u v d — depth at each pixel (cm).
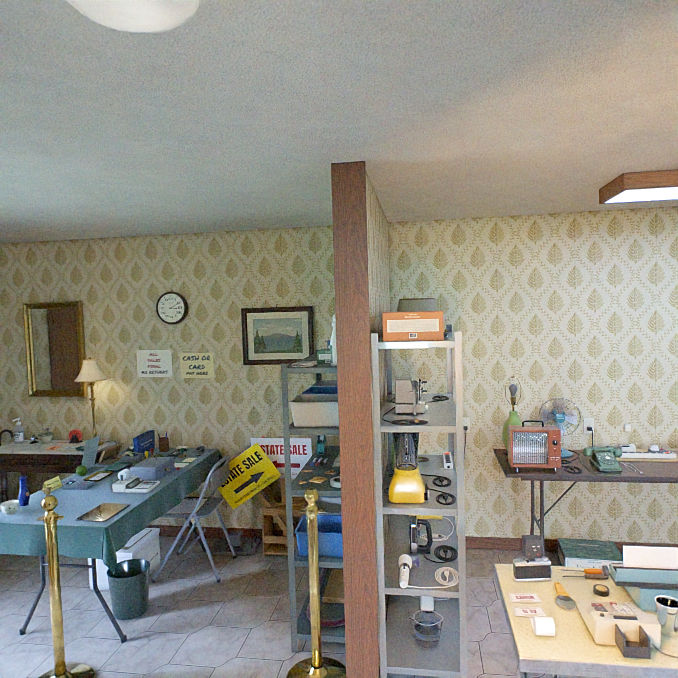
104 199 288.8
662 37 128.3
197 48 126.8
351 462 236.9
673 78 152.5
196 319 423.3
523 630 176.1
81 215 332.7
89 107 160.7
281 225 396.0
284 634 301.4
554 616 183.4
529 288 382.9
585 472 331.4
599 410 380.9
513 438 342.3
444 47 130.0
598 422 381.5
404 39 125.5
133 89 148.8
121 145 197.7
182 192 277.8
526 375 387.1
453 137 200.2
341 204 230.2
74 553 276.2
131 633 306.7
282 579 362.9
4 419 455.8
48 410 448.7
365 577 239.3
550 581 206.4
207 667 275.3
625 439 379.4
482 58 136.5
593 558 345.8
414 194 300.3
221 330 420.7
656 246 368.2
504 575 212.0
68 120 170.8
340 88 152.4
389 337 242.7
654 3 113.5
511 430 335.1
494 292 386.8
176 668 275.3
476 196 311.2
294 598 283.4
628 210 369.5
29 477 455.7
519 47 131.2
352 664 242.9
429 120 181.0
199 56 130.8
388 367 332.3
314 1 108.9
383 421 252.5
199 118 172.6
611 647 166.1
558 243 377.9
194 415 428.8
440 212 361.2
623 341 375.5
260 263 412.3
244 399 421.4
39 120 170.1
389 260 397.0
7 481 429.6
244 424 422.8
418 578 256.1
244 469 395.6
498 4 112.0
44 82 142.7
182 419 430.6
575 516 388.1
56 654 260.2
